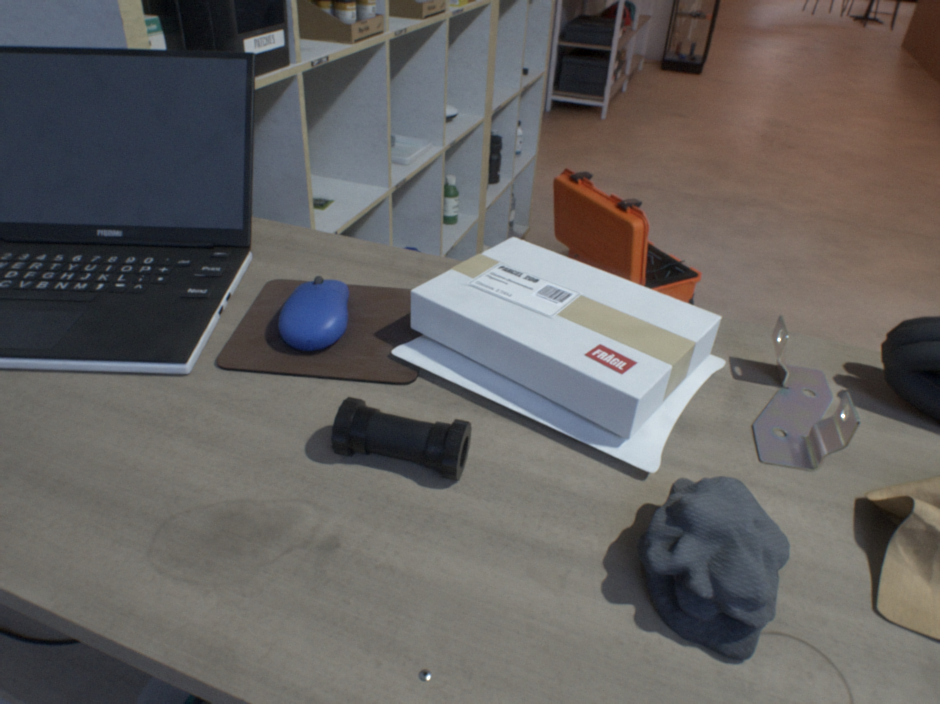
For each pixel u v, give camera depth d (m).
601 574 0.426
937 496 0.455
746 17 9.553
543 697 0.359
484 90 2.134
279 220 1.357
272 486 0.477
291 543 0.437
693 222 3.395
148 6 1.024
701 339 0.553
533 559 0.434
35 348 0.570
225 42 1.010
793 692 0.366
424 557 0.432
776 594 0.416
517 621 0.397
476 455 0.511
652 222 3.372
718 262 3.036
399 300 0.687
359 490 0.477
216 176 0.733
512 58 2.452
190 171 0.732
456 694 0.359
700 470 0.507
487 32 2.036
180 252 0.725
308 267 0.745
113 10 0.798
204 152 0.731
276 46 1.096
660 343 0.539
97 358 0.564
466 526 0.454
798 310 2.711
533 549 0.441
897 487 0.473
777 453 0.523
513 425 0.541
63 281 0.665
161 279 0.673
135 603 0.395
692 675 0.373
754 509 0.413
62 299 0.635
